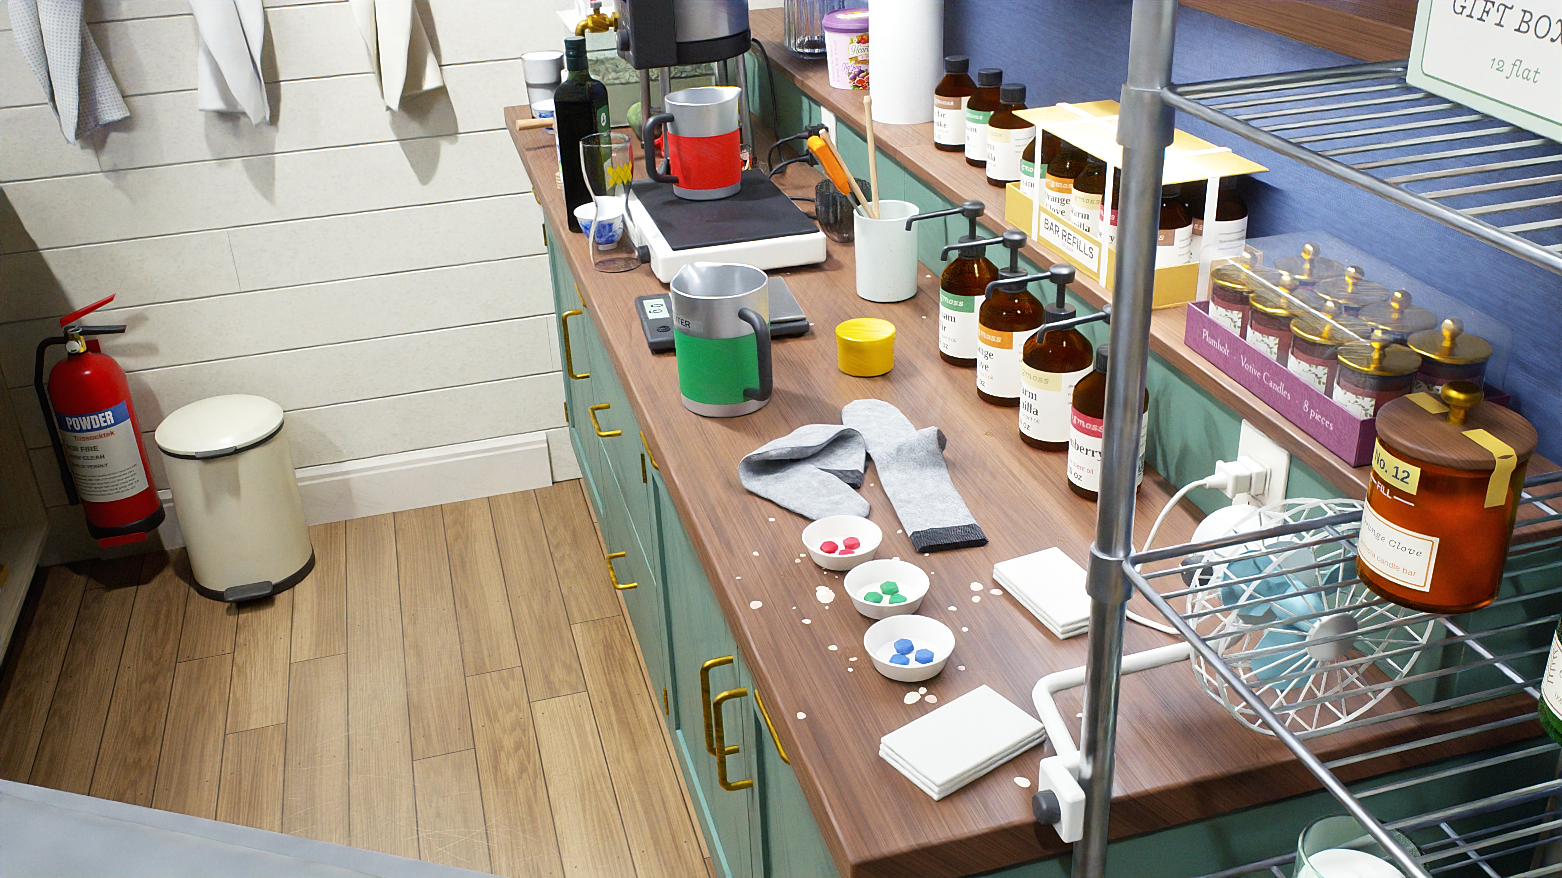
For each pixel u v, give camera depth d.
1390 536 0.771
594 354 2.520
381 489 3.228
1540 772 1.139
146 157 2.799
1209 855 1.071
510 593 2.931
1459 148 1.160
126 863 0.653
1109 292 1.467
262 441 2.838
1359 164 0.582
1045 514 1.362
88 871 0.647
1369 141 1.266
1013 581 1.231
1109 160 1.437
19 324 2.867
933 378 1.651
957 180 1.841
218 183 2.857
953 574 1.273
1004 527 1.343
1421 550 0.760
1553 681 0.672
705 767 2.038
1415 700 1.088
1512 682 1.082
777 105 2.621
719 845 2.010
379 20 2.743
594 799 2.356
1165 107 0.720
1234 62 1.449
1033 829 0.992
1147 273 0.764
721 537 1.347
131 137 2.775
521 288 3.127
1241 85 0.723
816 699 1.118
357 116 2.875
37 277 2.838
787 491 1.402
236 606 2.928
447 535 3.154
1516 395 1.142
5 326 2.862
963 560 1.293
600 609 2.864
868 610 1.205
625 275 2.004
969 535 1.316
